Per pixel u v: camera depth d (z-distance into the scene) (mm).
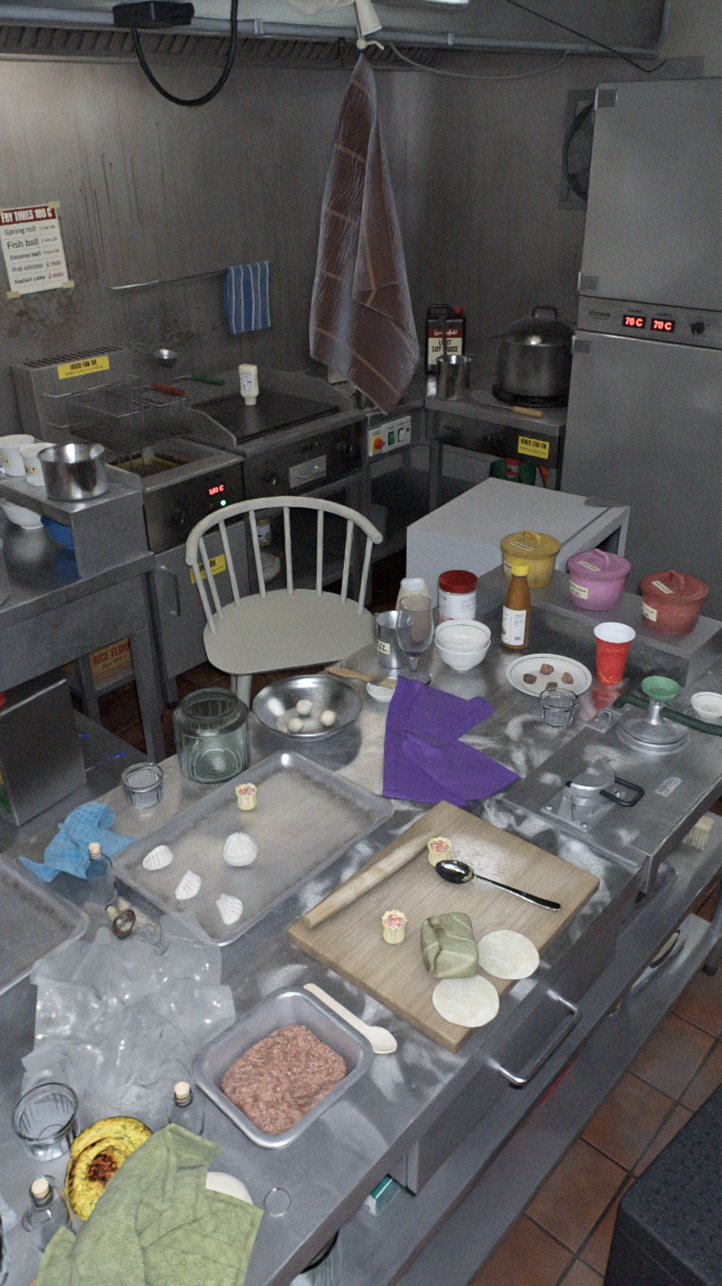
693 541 3194
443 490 4561
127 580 2338
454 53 3899
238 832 1521
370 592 3952
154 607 3104
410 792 1601
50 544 2389
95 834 1472
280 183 3761
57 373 3145
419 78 4047
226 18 2059
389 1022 1200
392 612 1978
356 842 1466
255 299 3753
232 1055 1116
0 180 2947
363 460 3654
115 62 3026
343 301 1822
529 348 3503
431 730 1735
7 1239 975
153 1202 934
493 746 1717
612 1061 1925
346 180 1717
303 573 3762
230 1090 1080
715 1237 1454
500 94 3830
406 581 2008
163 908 1349
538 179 3857
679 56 3343
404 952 1269
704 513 3129
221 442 3207
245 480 3197
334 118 3860
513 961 1249
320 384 3602
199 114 3393
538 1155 1755
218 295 3710
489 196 4034
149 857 1444
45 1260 910
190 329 3662
